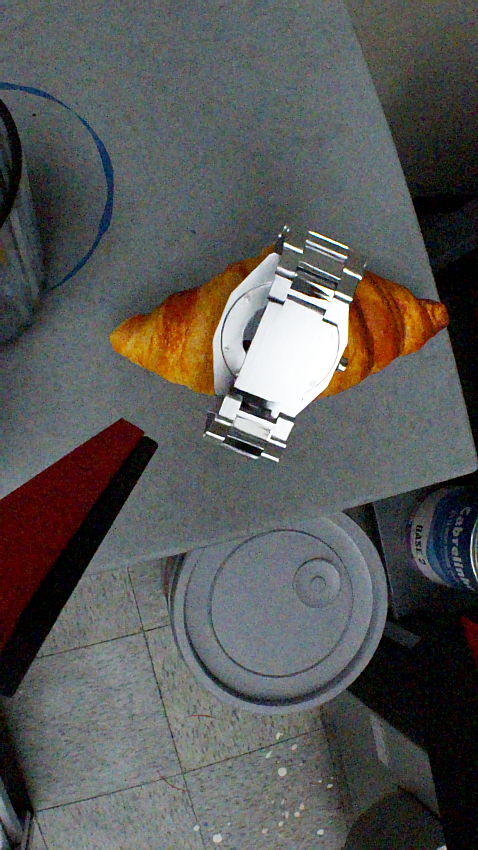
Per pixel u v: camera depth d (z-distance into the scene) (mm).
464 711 55
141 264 239
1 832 868
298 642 803
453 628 66
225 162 251
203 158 249
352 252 173
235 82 256
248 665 785
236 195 251
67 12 239
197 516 237
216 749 1112
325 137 264
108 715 1070
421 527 910
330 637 815
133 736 1078
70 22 239
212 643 776
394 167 271
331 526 827
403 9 568
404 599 958
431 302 244
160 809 1077
